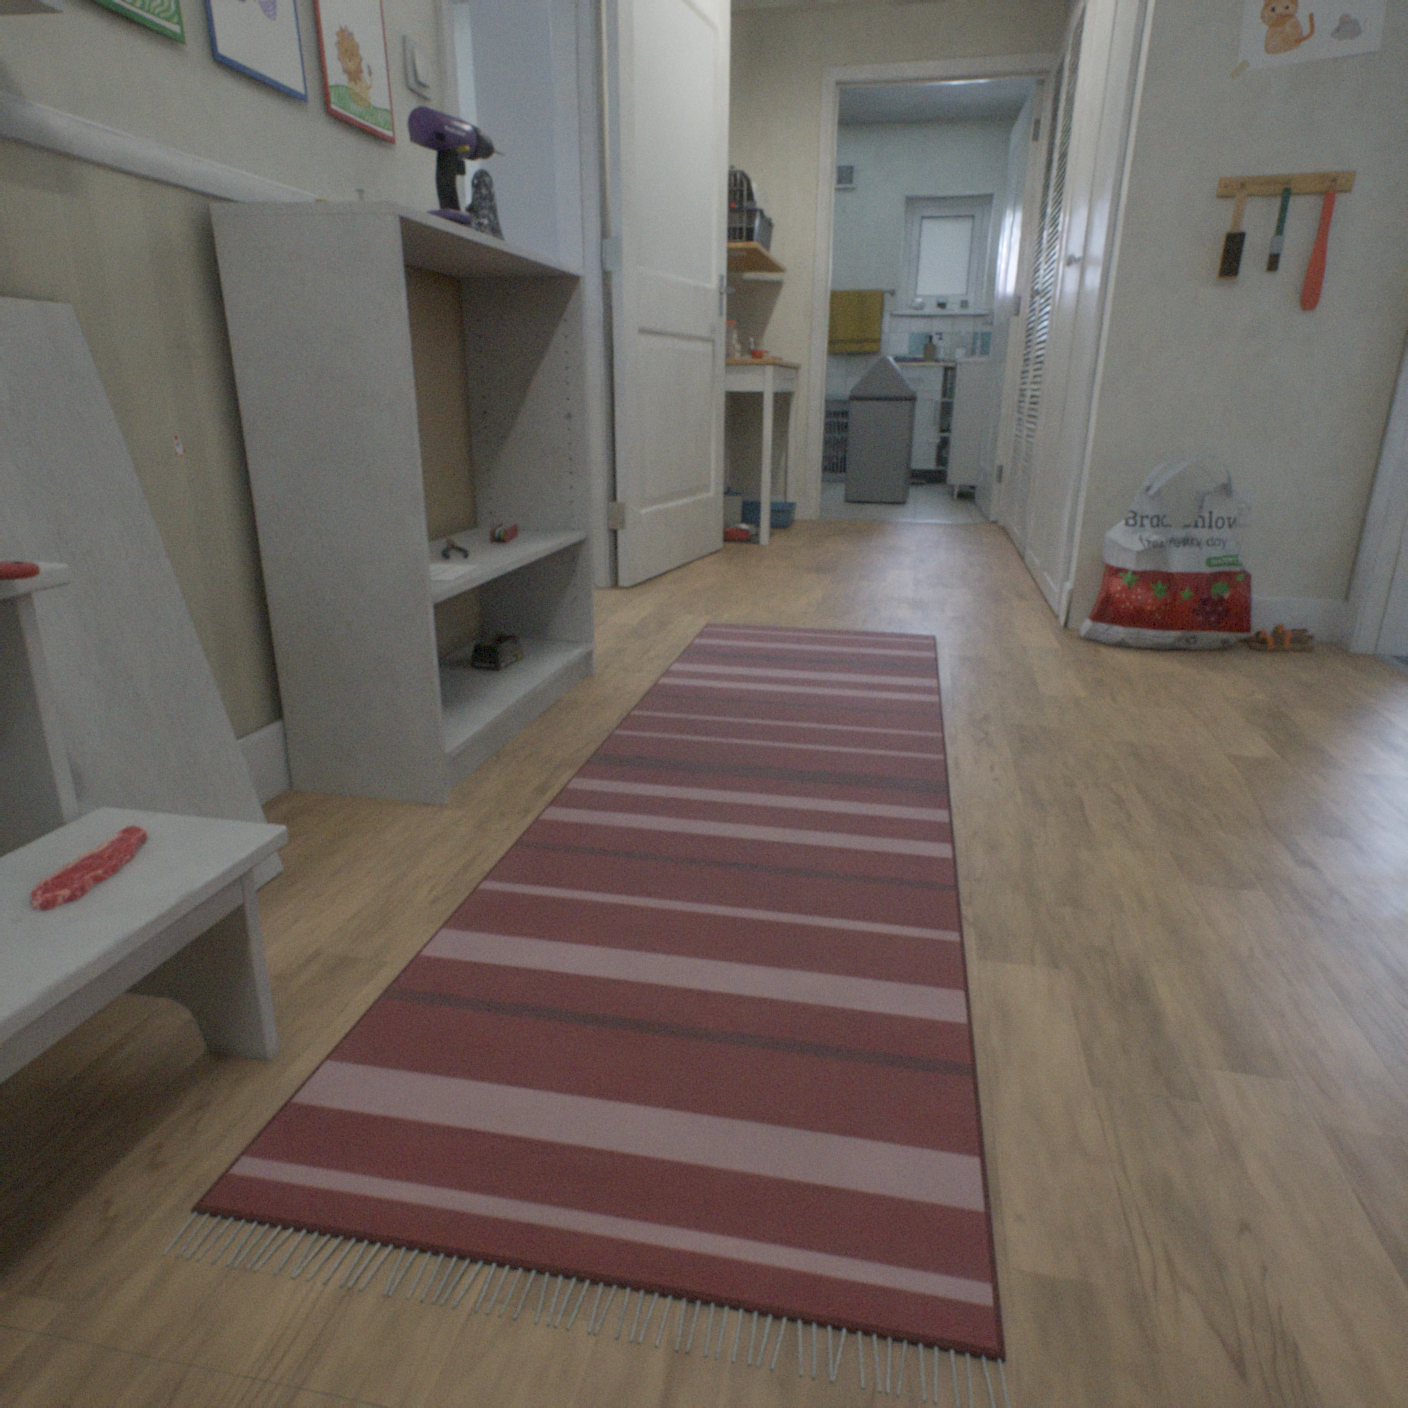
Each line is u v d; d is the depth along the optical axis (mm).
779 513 4819
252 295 1419
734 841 1486
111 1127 921
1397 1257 800
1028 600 3242
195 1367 701
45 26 1159
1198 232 2506
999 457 5031
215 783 1295
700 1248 787
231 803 1317
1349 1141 920
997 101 6315
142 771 1187
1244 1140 918
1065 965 1187
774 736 1936
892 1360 707
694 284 3582
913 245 7126
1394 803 1668
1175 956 1210
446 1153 881
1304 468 2619
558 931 1237
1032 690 2270
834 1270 770
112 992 797
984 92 6125
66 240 1200
